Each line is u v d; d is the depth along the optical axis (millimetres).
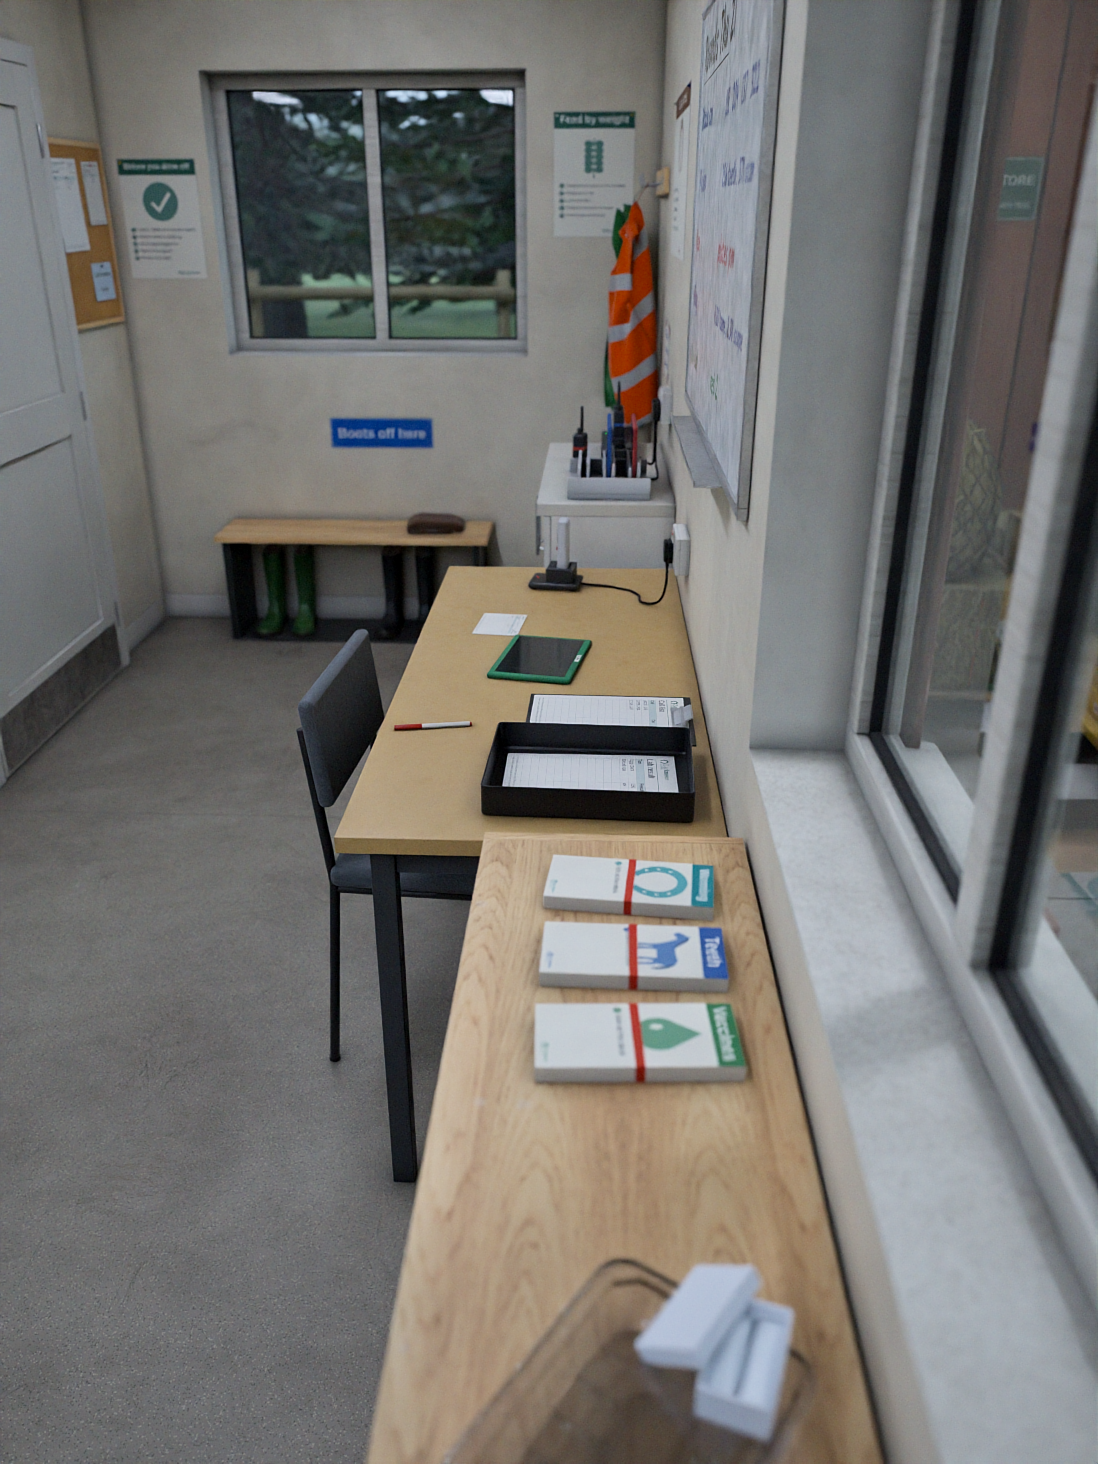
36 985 2669
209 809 3449
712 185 2149
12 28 3669
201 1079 2380
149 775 3656
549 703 2284
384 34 4141
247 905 2974
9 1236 2017
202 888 3048
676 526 2762
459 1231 987
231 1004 2604
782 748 1601
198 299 4542
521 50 4141
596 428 4673
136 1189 2113
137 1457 1660
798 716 1580
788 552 1487
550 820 1856
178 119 4284
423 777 1997
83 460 4118
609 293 3979
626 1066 1148
